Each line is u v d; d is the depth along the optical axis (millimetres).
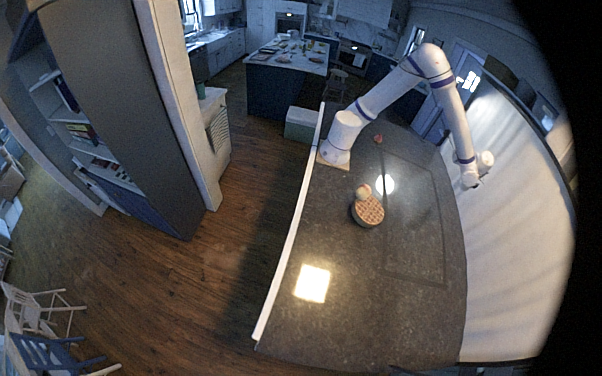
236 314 1405
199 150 1238
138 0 379
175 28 588
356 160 1094
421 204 912
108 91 537
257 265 1632
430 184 997
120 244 1716
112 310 1339
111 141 651
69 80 355
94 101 495
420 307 601
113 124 629
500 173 470
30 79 427
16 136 646
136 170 859
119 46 473
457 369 353
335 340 590
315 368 1116
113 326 1253
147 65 659
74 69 352
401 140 1237
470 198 757
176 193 1301
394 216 878
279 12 3223
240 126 2656
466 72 1226
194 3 2605
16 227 1725
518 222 290
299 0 1371
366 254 780
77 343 1059
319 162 1076
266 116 2733
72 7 194
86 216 1891
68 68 328
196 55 2774
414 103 2291
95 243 1706
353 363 522
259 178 2140
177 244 1737
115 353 1104
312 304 681
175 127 1014
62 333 1068
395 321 592
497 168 497
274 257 1668
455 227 806
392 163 1090
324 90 3064
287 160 2283
